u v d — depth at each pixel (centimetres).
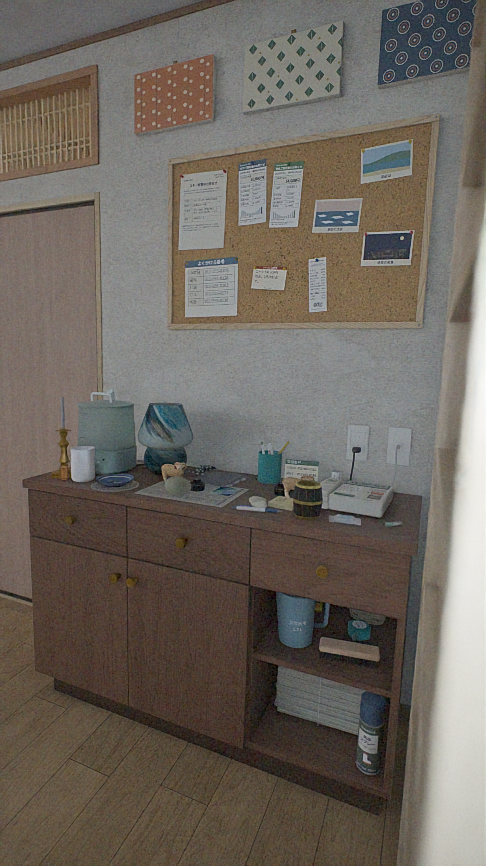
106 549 140.7
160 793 127.3
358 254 142.7
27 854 110.7
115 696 146.9
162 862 109.7
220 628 128.1
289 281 152.2
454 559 22.5
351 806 125.1
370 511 120.7
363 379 147.9
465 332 89.0
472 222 86.3
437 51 126.9
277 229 151.6
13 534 223.3
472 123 63.6
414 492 146.1
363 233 141.4
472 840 22.8
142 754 139.7
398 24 129.8
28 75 184.3
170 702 138.3
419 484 145.2
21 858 109.7
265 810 123.3
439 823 23.3
